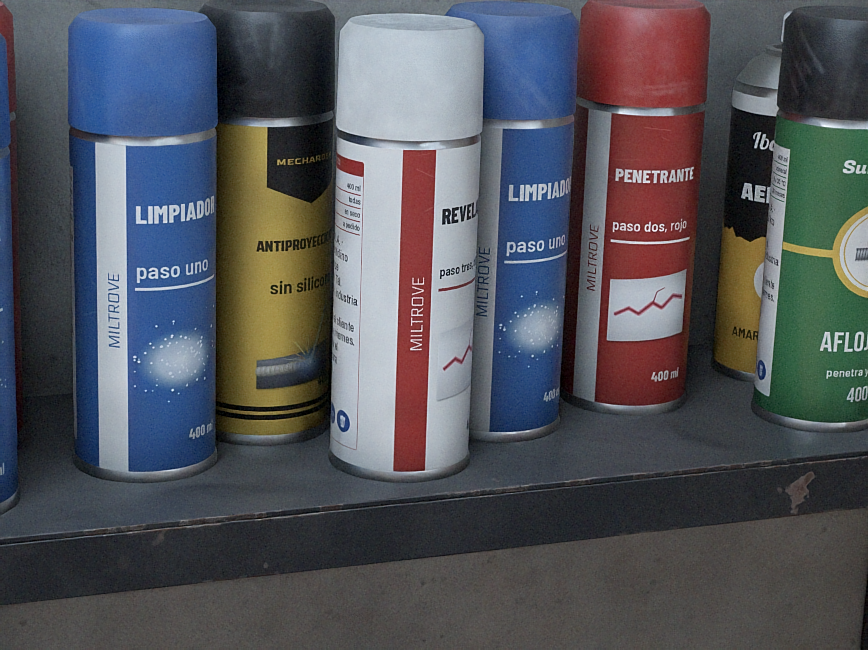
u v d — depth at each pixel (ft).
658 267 3.175
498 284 3.019
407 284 2.823
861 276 3.123
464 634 3.641
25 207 3.142
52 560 2.686
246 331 2.987
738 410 3.281
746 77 3.348
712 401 3.323
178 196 2.771
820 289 3.129
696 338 3.643
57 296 3.199
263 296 2.972
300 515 2.798
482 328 3.042
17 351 2.972
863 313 3.143
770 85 3.302
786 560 3.852
